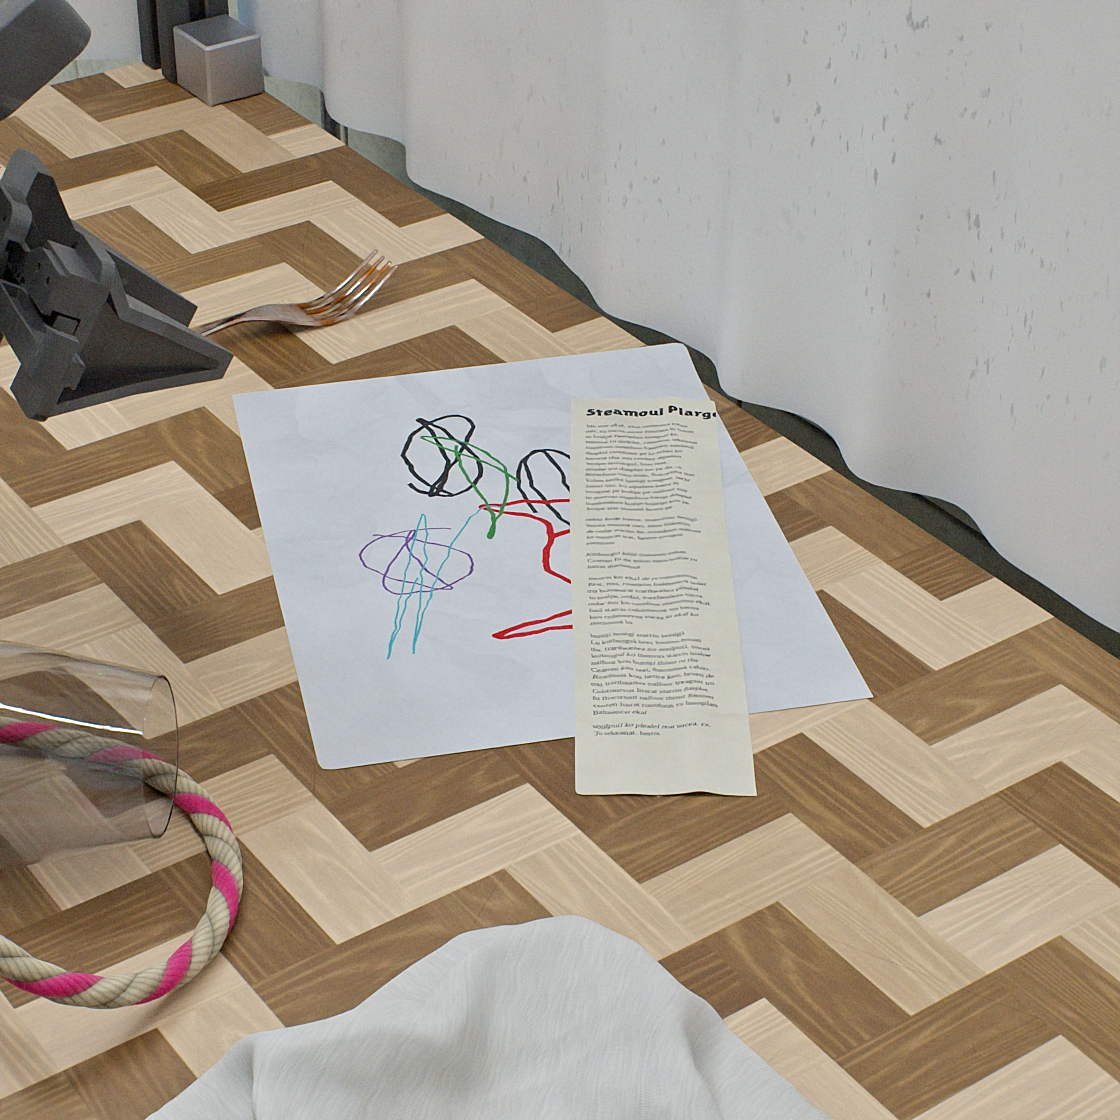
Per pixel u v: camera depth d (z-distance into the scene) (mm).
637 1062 784
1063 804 922
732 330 1148
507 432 1136
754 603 1026
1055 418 1002
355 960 850
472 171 1316
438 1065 788
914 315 1053
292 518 1076
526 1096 797
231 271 1265
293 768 935
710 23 1111
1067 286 972
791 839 904
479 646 999
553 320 1226
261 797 921
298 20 1441
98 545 1058
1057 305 980
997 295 1021
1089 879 888
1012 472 1035
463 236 1300
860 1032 824
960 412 1067
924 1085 804
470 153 1311
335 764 936
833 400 1128
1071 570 1023
